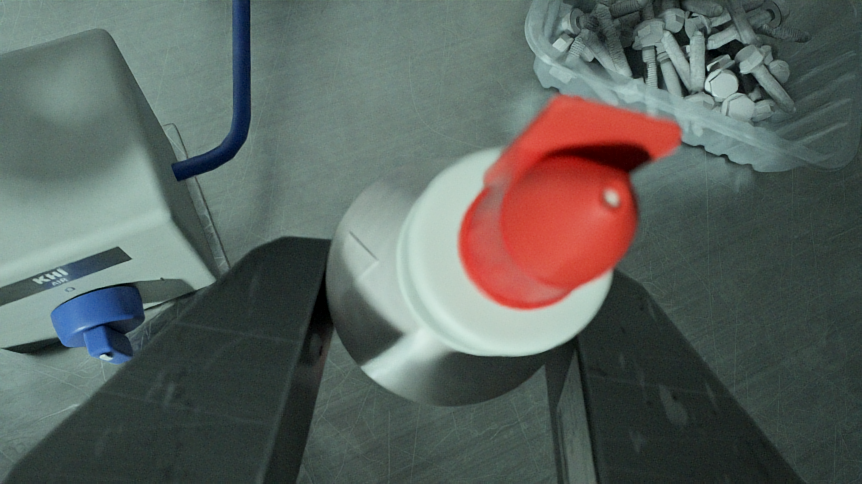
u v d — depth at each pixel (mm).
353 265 113
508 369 112
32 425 291
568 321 74
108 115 228
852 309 379
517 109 382
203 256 279
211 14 370
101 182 221
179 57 361
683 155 390
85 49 233
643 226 374
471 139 373
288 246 131
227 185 346
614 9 366
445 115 375
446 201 74
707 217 381
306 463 315
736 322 367
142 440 94
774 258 381
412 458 323
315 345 119
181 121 351
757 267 378
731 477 96
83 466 90
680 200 382
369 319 110
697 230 378
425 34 387
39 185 218
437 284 73
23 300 235
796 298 376
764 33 400
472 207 69
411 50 383
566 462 115
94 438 93
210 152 283
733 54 396
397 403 329
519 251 54
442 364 106
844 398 364
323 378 327
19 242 212
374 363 116
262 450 94
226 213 342
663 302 363
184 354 107
